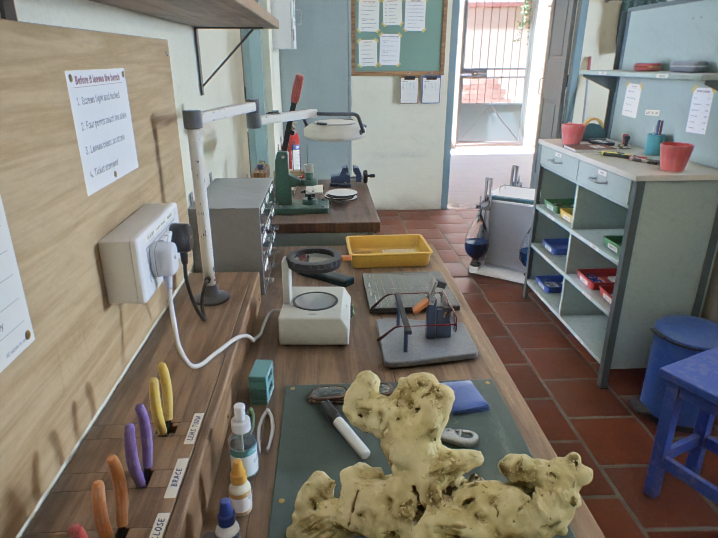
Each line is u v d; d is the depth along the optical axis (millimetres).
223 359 836
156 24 991
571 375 2407
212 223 1173
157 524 540
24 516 513
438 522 520
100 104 700
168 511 556
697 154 2195
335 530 574
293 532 590
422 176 4937
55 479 598
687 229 2074
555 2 4973
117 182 751
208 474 660
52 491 583
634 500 1733
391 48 4531
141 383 774
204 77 1373
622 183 2088
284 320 991
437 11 4451
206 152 1374
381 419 575
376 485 561
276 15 3143
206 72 1397
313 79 3681
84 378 639
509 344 2667
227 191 1311
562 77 4816
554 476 517
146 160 873
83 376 636
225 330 923
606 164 2189
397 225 4570
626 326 2210
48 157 568
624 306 2177
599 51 4637
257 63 2996
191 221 1169
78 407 623
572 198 2936
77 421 620
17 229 509
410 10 4438
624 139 2533
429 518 524
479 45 9695
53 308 571
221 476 703
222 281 1126
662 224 2062
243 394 873
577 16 4579
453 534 515
